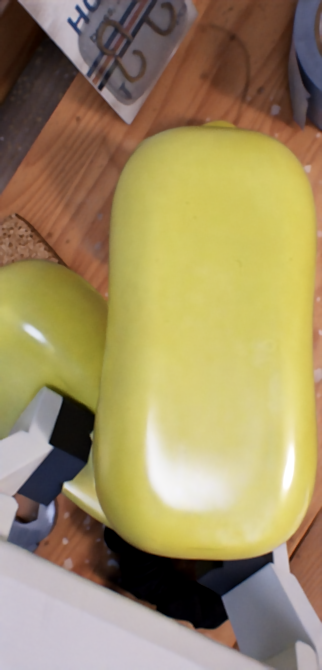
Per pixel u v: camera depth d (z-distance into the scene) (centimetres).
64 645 8.2
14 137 46.4
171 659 9.1
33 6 31.0
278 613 13.1
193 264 11.2
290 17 39.2
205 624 34.6
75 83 41.1
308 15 34.5
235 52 39.6
